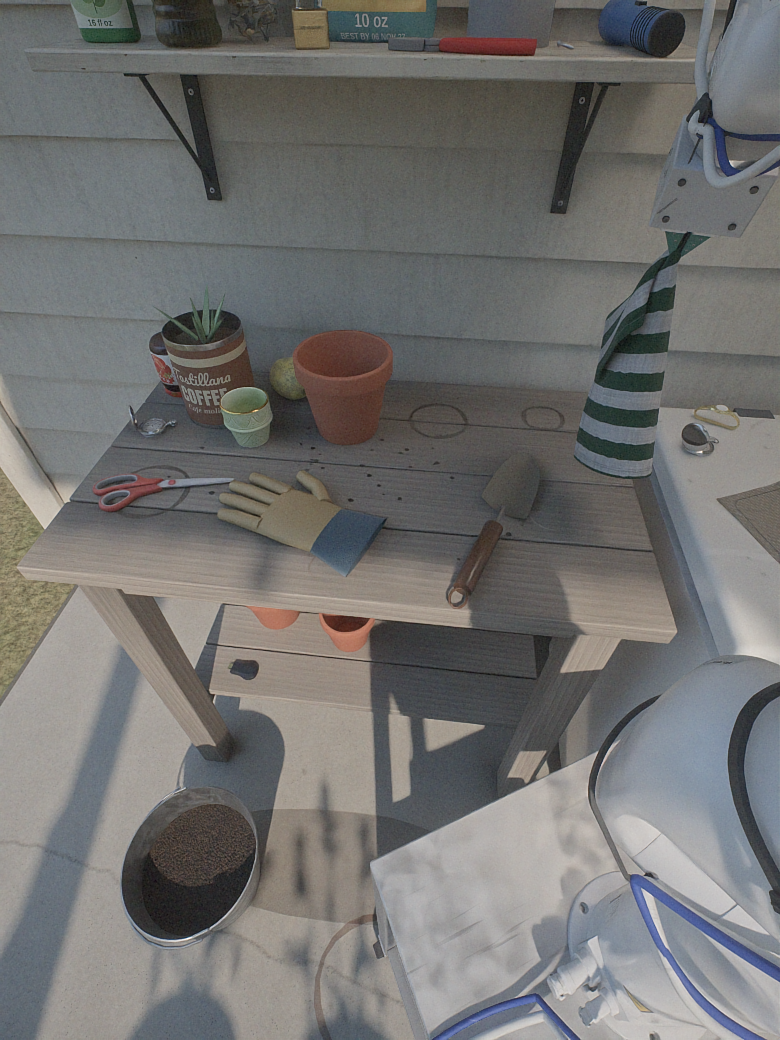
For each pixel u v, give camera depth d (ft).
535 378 3.433
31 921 3.618
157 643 3.023
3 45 2.500
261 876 3.800
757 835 0.610
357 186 2.754
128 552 2.405
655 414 1.985
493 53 1.832
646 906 0.972
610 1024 1.441
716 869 0.687
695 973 1.044
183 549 2.418
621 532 2.496
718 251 2.764
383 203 2.794
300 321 3.321
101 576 2.320
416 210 2.798
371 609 2.261
